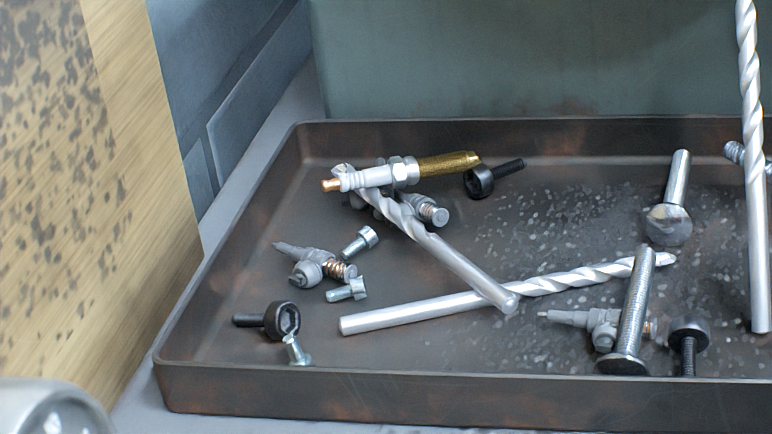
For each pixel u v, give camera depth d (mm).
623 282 591
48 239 514
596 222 638
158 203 610
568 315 560
